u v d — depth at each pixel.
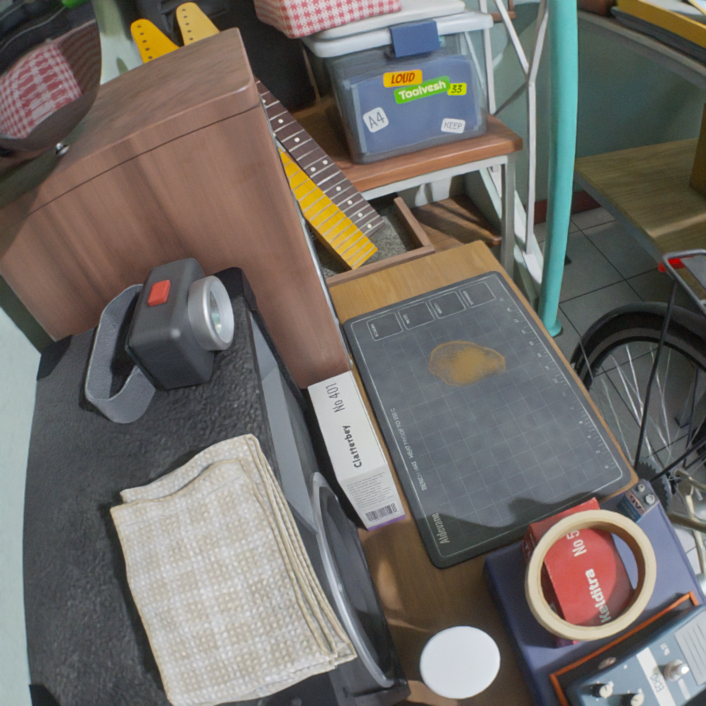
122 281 0.298
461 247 0.698
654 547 0.341
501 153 0.930
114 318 0.281
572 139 0.817
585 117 1.481
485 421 0.516
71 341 0.296
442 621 0.398
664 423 1.212
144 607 0.155
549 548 0.301
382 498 0.411
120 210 0.260
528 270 1.232
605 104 1.450
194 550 0.169
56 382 0.274
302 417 0.408
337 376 0.423
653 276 1.551
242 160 0.265
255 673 0.133
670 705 0.219
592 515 0.292
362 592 0.385
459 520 0.454
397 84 0.795
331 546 0.280
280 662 0.137
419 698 0.353
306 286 0.353
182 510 0.180
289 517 0.194
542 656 0.309
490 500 0.460
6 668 0.175
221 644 0.143
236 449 0.195
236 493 0.182
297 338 0.389
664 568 0.326
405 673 0.371
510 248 1.166
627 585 0.270
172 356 0.226
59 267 0.271
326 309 0.376
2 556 0.228
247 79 0.240
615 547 0.289
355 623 0.257
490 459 0.488
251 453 0.194
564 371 0.535
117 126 0.247
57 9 0.201
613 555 0.286
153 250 0.290
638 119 1.525
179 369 0.234
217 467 0.186
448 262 0.683
